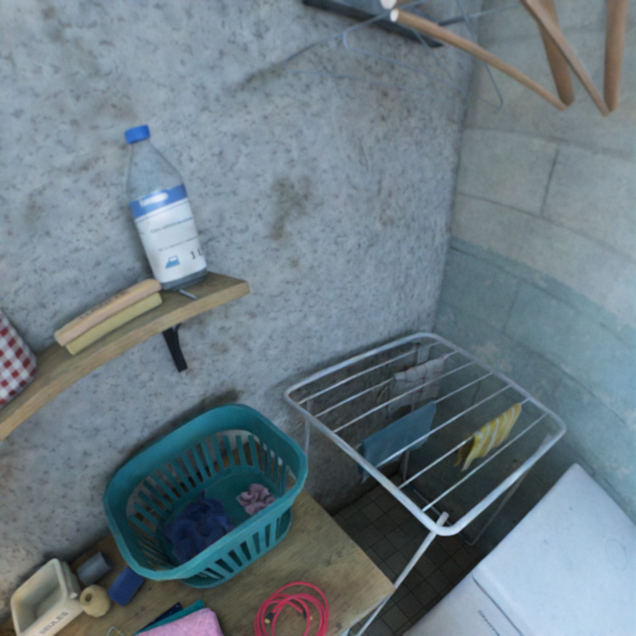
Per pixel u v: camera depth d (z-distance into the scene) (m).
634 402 0.481
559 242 0.362
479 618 0.713
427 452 1.413
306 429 0.878
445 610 0.848
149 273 0.394
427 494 1.618
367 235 0.515
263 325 0.619
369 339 0.824
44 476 0.569
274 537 0.688
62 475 0.599
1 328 0.239
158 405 0.634
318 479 1.292
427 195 0.443
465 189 0.416
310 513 0.769
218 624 0.647
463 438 1.165
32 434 0.486
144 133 0.142
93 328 0.321
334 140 0.273
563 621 0.534
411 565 0.804
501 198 0.372
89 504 0.709
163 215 0.254
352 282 0.625
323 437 1.094
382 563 1.534
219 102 0.160
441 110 0.215
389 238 0.540
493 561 0.603
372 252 0.562
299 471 0.591
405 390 0.810
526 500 1.058
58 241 0.252
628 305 0.335
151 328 0.340
